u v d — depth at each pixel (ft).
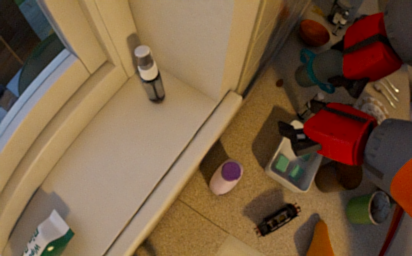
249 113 1.766
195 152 1.019
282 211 1.433
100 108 1.090
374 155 0.685
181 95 1.134
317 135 0.956
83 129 1.056
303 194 1.493
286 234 1.373
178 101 1.119
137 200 0.911
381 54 0.664
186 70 1.046
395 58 0.638
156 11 0.785
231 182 1.240
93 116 1.071
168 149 1.013
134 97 1.126
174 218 1.424
